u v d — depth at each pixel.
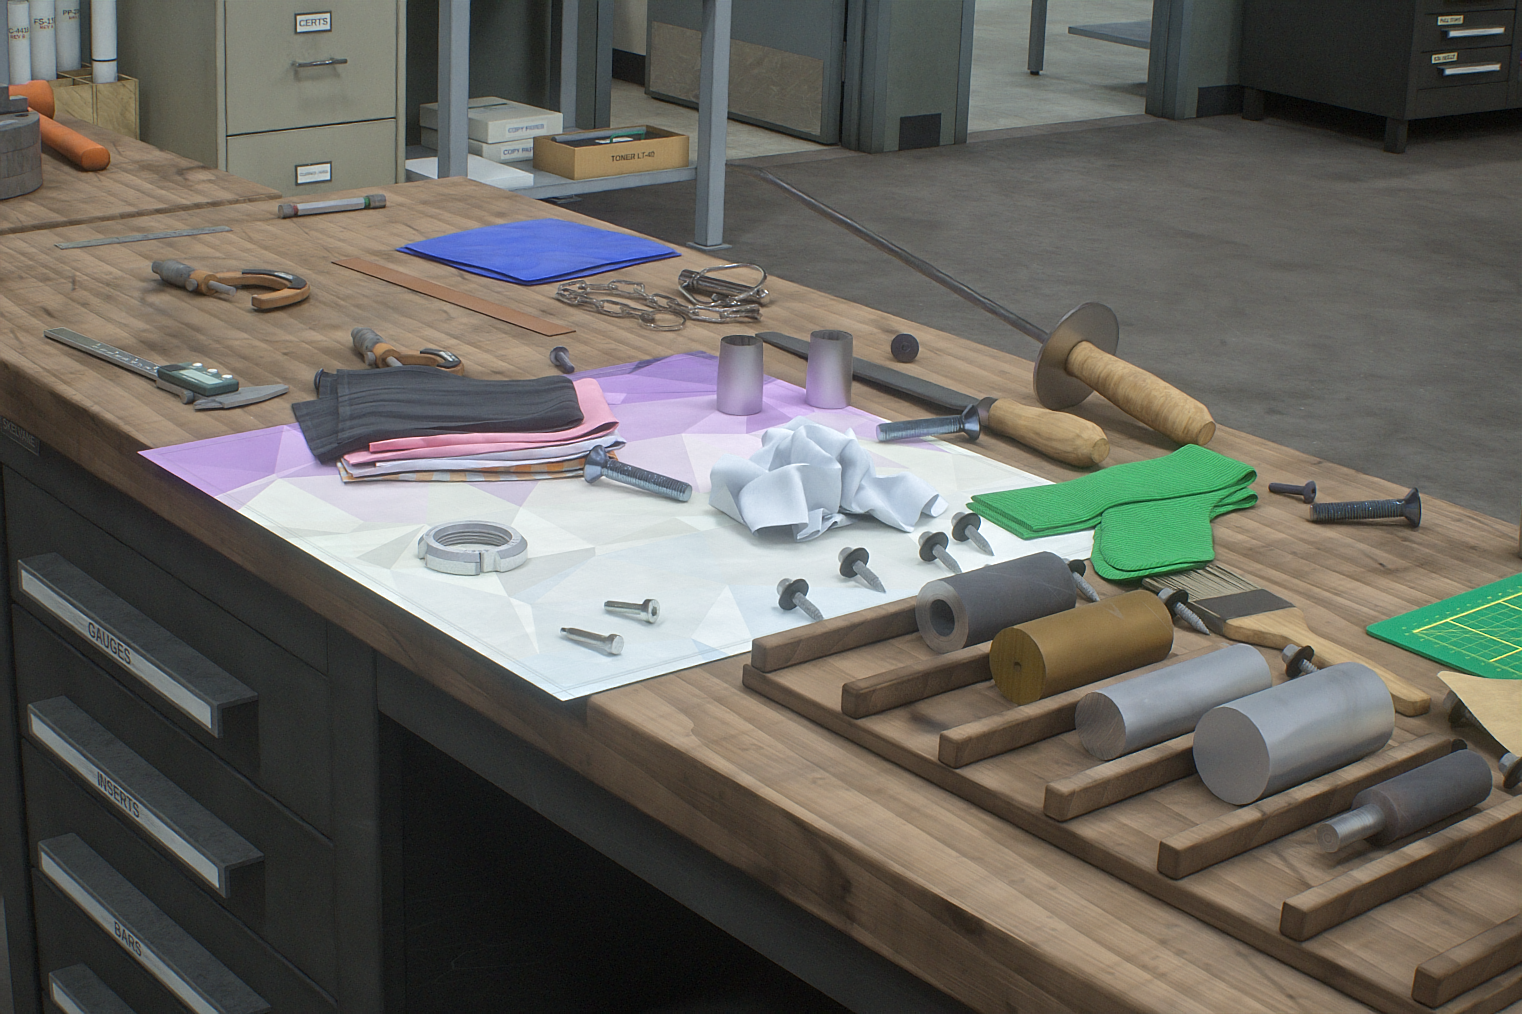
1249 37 7.917
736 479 1.439
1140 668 1.191
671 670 1.233
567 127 6.320
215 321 1.824
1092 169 7.072
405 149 5.412
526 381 1.658
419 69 6.109
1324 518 1.484
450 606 1.302
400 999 1.518
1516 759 1.129
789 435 1.512
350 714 1.469
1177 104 7.909
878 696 1.163
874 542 1.421
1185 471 1.525
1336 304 5.688
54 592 1.732
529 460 1.503
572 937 1.631
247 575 1.546
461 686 1.293
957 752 1.108
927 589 1.238
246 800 1.614
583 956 1.642
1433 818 1.057
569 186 5.683
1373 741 1.113
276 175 5.228
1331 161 7.387
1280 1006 0.943
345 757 1.485
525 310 1.883
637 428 1.607
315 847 1.548
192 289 1.886
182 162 2.764
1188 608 1.328
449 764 1.525
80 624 1.703
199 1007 1.666
